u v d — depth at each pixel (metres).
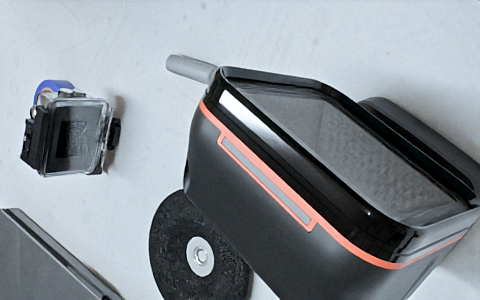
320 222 0.173
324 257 0.172
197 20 0.402
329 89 0.274
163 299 0.449
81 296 0.490
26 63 0.579
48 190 0.565
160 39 0.431
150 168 0.449
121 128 0.473
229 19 0.380
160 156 0.440
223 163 0.200
